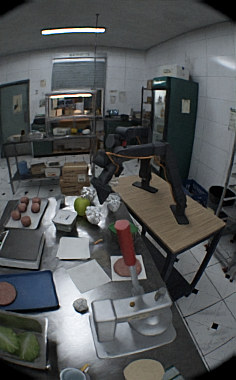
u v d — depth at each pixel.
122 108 4.887
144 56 4.274
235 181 2.105
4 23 1.544
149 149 0.879
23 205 0.992
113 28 2.610
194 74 2.547
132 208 1.175
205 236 0.944
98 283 0.638
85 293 0.594
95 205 1.121
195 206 1.206
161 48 3.347
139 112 4.775
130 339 0.416
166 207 1.192
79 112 2.849
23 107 4.342
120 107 4.863
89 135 2.790
